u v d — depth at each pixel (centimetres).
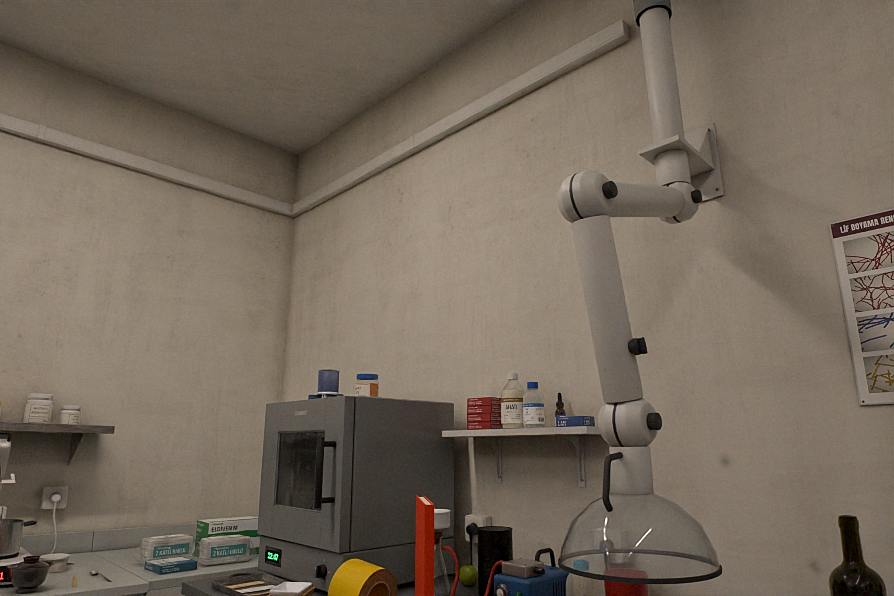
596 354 109.6
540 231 197.0
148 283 265.6
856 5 137.0
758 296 142.7
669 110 148.2
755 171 148.4
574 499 169.7
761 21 153.7
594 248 108.3
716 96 159.6
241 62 255.2
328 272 291.2
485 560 156.8
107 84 267.5
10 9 220.1
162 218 275.4
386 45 245.2
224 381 283.0
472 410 188.2
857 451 122.2
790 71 146.1
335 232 293.1
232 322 291.4
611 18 190.7
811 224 136.7
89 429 219.0
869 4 134.9
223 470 274.7
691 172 157.6
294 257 319.8
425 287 235.1
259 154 319.7
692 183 159.7
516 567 143.9
